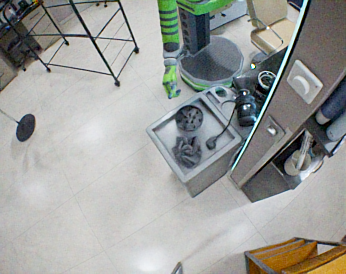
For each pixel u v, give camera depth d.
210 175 1.309
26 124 2.265
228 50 1.961
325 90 0.391
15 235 1.826
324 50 0.328
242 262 1.542
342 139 0.507
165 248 1.670
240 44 2.298
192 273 1.564
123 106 2.189
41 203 1.933
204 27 1.750
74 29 2.833
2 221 1.902
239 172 1.448
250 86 1.091
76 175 1.994
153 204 1.817
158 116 2.098
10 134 2.316
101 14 2.859
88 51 2.574
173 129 1.091
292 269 0.765
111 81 2.327
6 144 2.272
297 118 0.554
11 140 2.278
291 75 0.453
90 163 2.019
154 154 1.971
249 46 2.276
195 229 1.700
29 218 1.886
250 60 2.204
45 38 2.584
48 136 2.200
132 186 1.893
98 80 2.362
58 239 1.781
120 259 1.670
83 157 2.051
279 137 0.693
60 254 1.722
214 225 1.692
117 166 1.975
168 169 1.908
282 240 1.552
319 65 0.366
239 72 1.873
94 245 1.735
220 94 2.098
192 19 1.569
